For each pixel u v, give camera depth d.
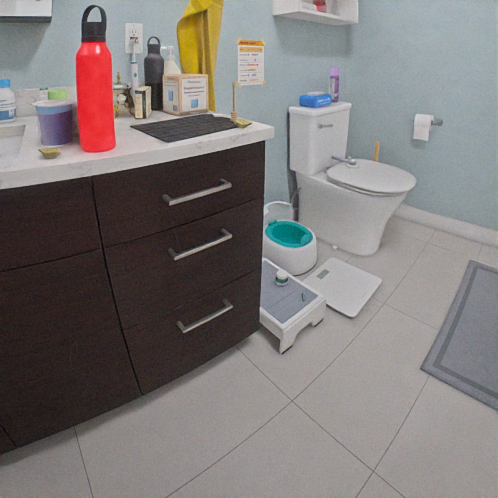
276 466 0.408
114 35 1.008
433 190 1.492
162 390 0.629
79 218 0.469
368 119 1.867
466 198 1.325
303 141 1.503
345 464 0.392
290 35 1.597
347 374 0.669
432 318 0.827
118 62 1.025
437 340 0.712
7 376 0.347
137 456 0.417
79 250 0.467
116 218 0.516
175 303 0.605
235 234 0.713
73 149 0.517
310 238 1.302
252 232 0.752
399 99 1.682
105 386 0.479
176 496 0.333
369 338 0.802
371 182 1.250
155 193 0.568
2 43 0.766
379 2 1.750
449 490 0.276
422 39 1.539
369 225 1.274
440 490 0.282
